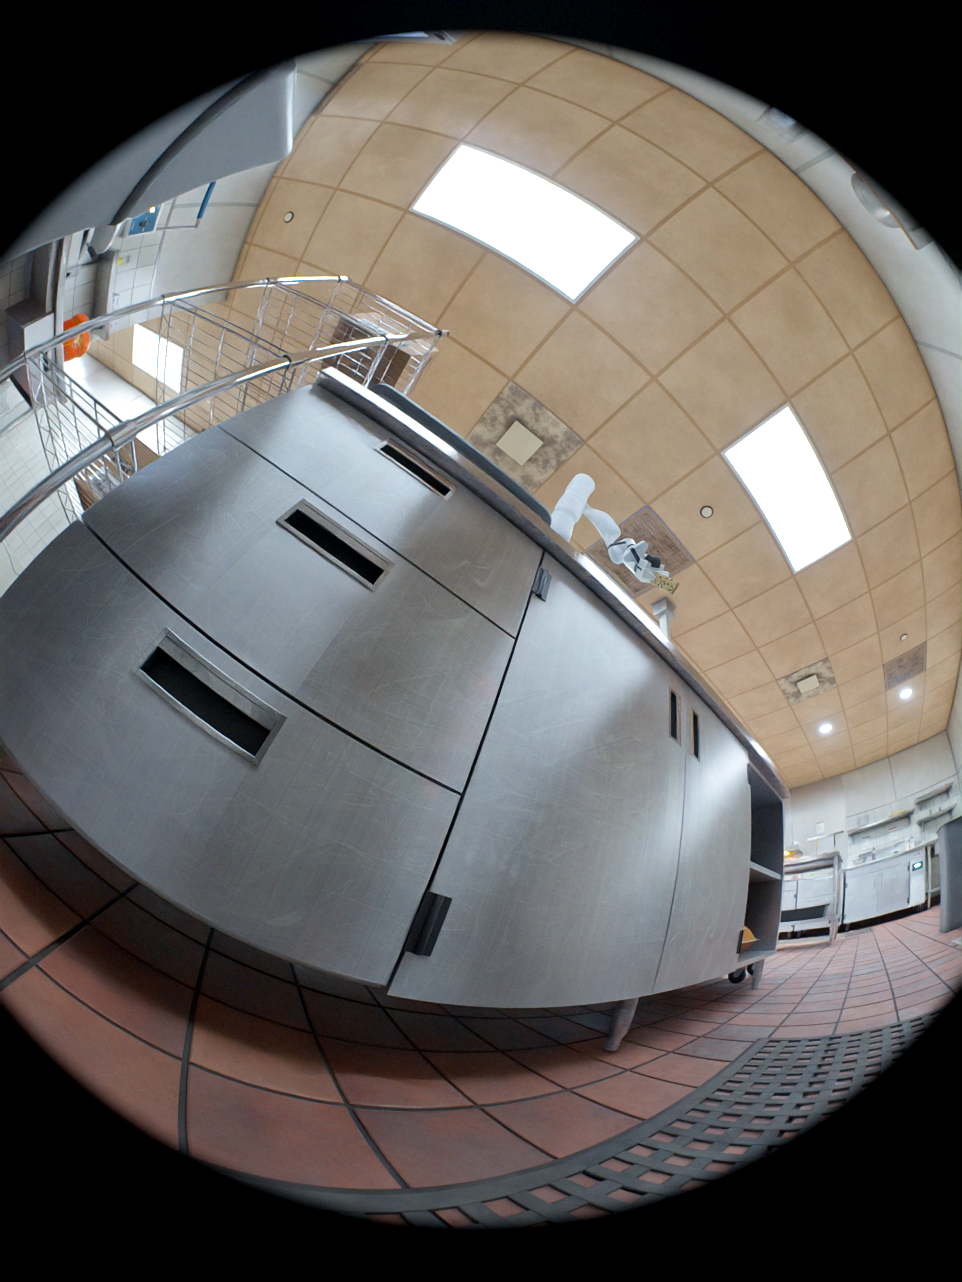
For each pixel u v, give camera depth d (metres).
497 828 0.364
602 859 0.421
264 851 0.232
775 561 2.000
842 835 2.840
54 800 0.131
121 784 0.182
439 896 0.288
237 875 0.209
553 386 1.775
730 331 1.134
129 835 0.167
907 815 1.944
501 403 1.952
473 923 0.295
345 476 0.461
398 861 0.292
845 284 0.498
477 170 0.789
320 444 0.460
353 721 0.332
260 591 0.330
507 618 0.518
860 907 1.602
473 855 0.334
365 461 0.496
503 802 0.383
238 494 0.354
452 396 2.002
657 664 0.733
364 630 0.382
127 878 0.308
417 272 1.392
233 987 0.234
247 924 0.191
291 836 0.252
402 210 1.055
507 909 0.321
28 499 0.155
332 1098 0.106
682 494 1.982
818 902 2.189
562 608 0.607
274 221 1.063
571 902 0.364
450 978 0.250
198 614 0.282
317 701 0.320
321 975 0.414
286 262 1.355
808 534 1.734
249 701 0.281
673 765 0.614
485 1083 0.197
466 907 0.301
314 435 0.461
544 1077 0.222
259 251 1.258
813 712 2.846
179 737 0.231
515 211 0.987
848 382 0.933
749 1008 0.403
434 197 0.968
